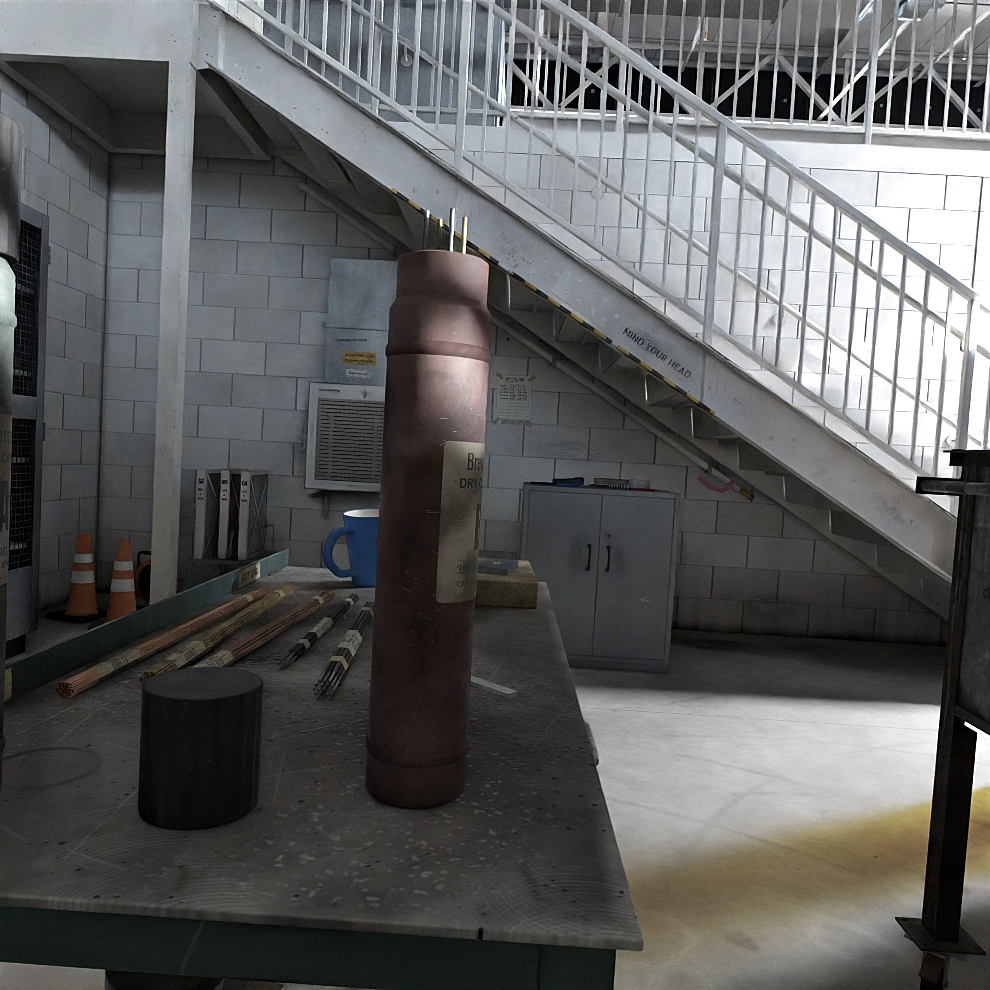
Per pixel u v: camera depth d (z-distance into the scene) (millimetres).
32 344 3413
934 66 9670
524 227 3676
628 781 2506
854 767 2741
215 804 428
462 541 461
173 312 3664
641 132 9810
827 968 1616
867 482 3697
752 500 4842
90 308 4722
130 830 420
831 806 2407
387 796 464
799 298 4775
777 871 1996
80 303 4611
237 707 432
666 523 3793
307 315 4851
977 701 1446
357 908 361
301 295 4846
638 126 9807
